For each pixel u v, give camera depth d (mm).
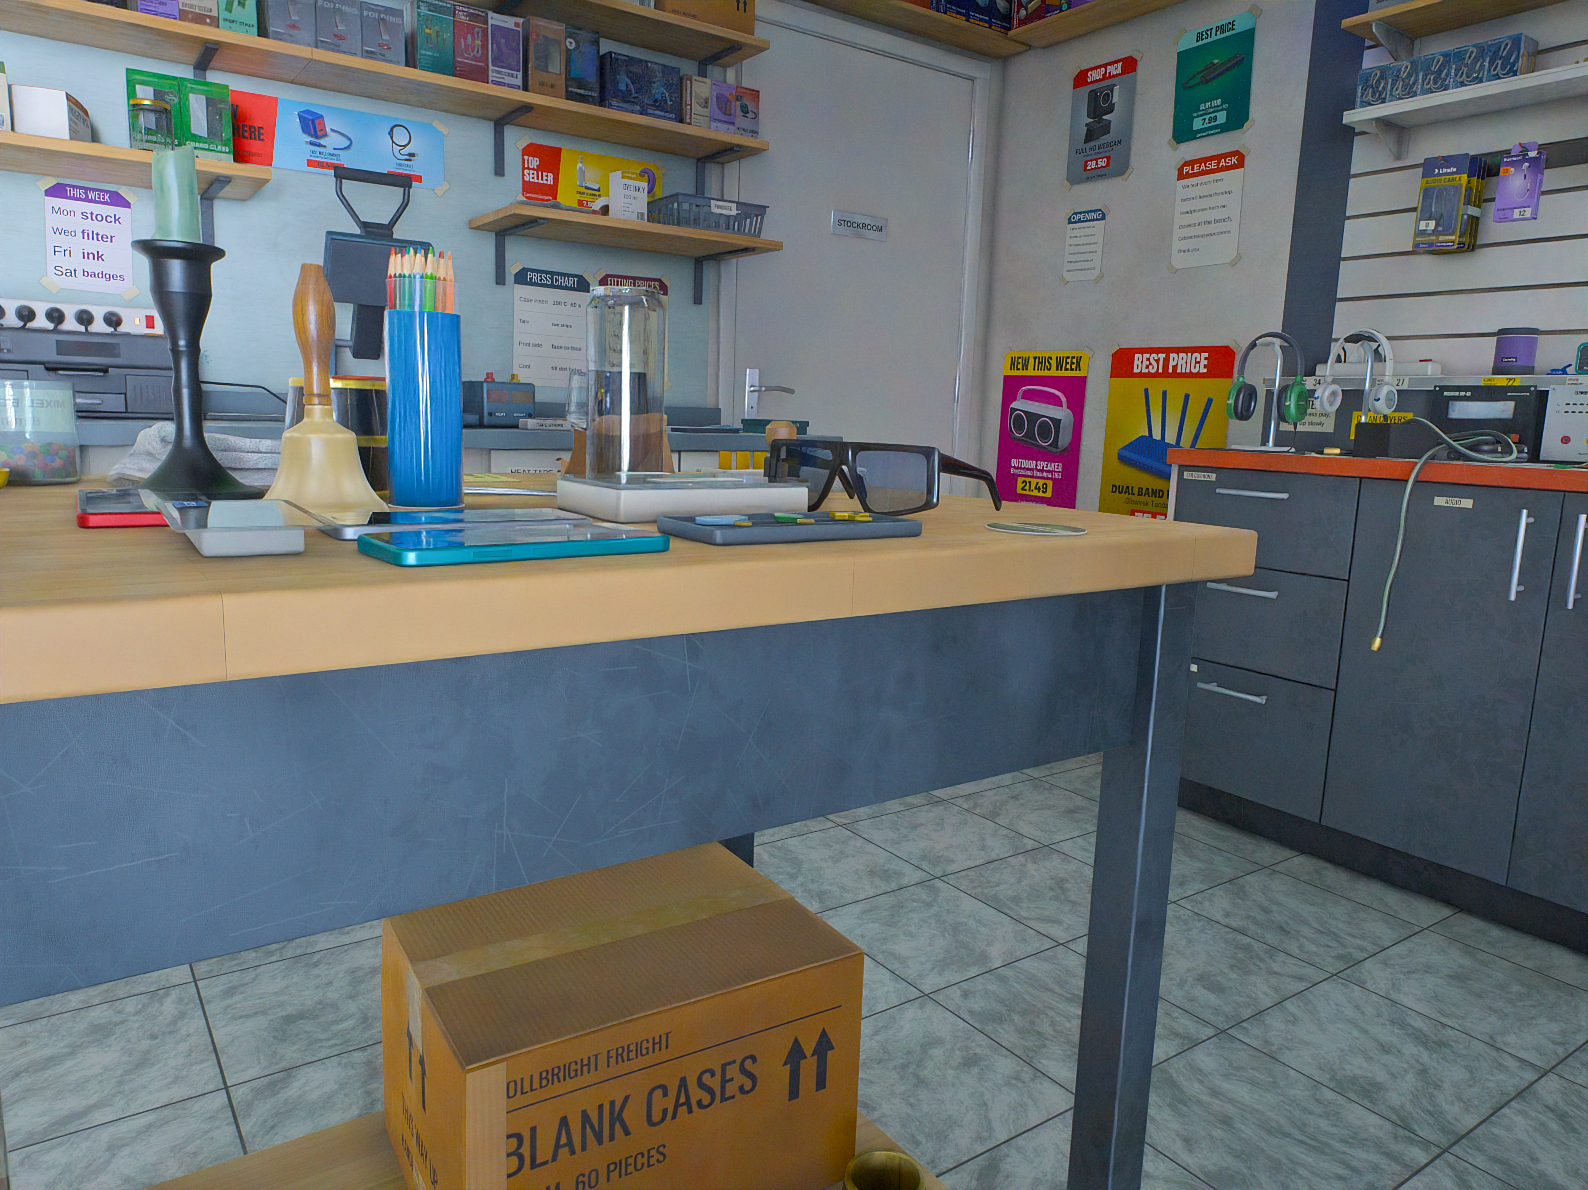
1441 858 2175
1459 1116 1536
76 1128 1415
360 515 628
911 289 3530
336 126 2484
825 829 2515
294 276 2482
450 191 2651
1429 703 2174
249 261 2426
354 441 707
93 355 2012
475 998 916
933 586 630
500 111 2589
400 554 496
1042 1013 1766
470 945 1004
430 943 1006
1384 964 1967
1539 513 1994
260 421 2243
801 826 2529
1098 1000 880
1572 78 2186
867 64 3299
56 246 2220
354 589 444
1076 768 3018
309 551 538
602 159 2859
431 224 2638
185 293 756
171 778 456
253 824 477
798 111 3184
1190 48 3037
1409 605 2194
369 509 698
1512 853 2068
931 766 715
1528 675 2026
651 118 2679
